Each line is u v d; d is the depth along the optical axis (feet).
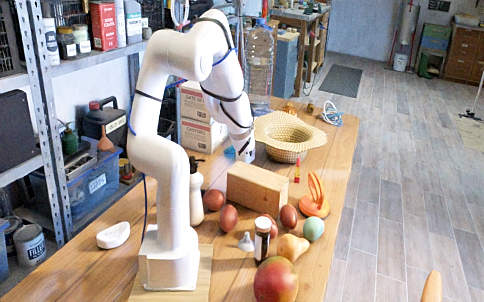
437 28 22.219
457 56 21.896
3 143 4.098
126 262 3.050
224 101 3.233
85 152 5.886
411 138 13.768
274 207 3.735
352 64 23.620
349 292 6.823
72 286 2.780
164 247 2.763
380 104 16.964
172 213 2.652
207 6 8.906
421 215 9.319
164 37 2.591
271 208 3.756
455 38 21.635
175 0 6.917
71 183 5.177
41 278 2.813
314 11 15.604
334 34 26.110
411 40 22.984
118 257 3.089
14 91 4.222
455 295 7.040
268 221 3.107
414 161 12.051
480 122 16.305
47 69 4.444
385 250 7.978
